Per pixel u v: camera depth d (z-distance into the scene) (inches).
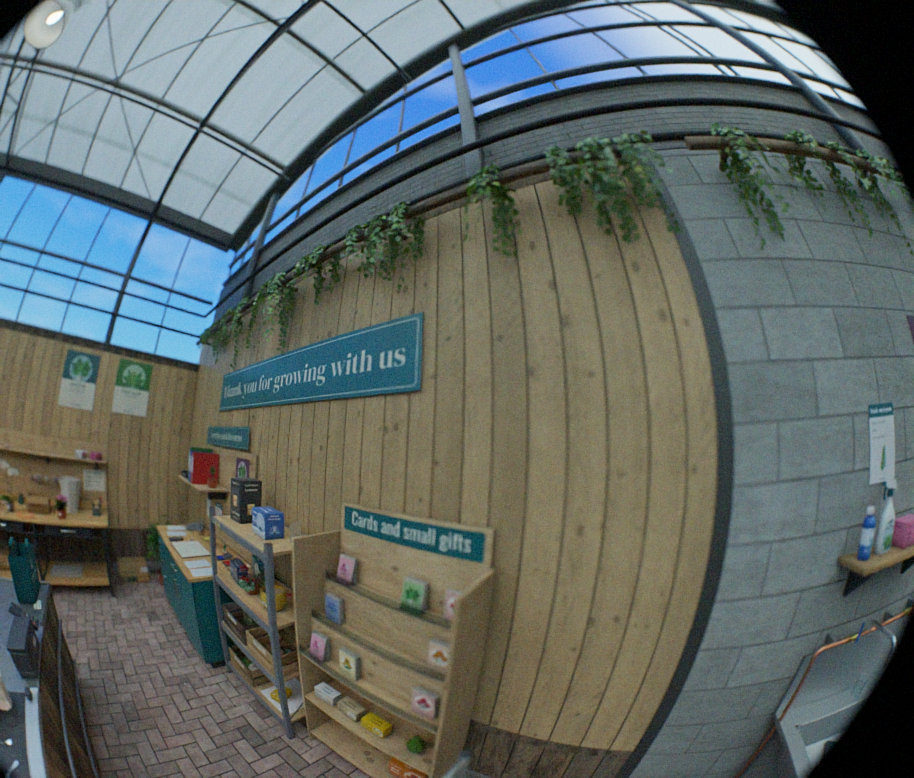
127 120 61.60
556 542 38.18
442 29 68.67
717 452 26.35
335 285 78.05
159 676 48.25
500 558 42.65
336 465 66.93
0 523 39.24
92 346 97.70
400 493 55.62
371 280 69.52
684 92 25.94
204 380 138.37
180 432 138.67
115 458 107.06
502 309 48.84
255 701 53.91
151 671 48.58
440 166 68.01
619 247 37.72
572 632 33.25
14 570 21.39
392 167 80.41
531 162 40.64
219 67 62.43
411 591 46.94
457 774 20.82
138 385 119.48
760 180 14.96
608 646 29.39
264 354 96.82
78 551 80.97
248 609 55.41
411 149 75.39
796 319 18.31
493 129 59.13
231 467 100.15
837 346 12.69
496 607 41.17
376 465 60.01
